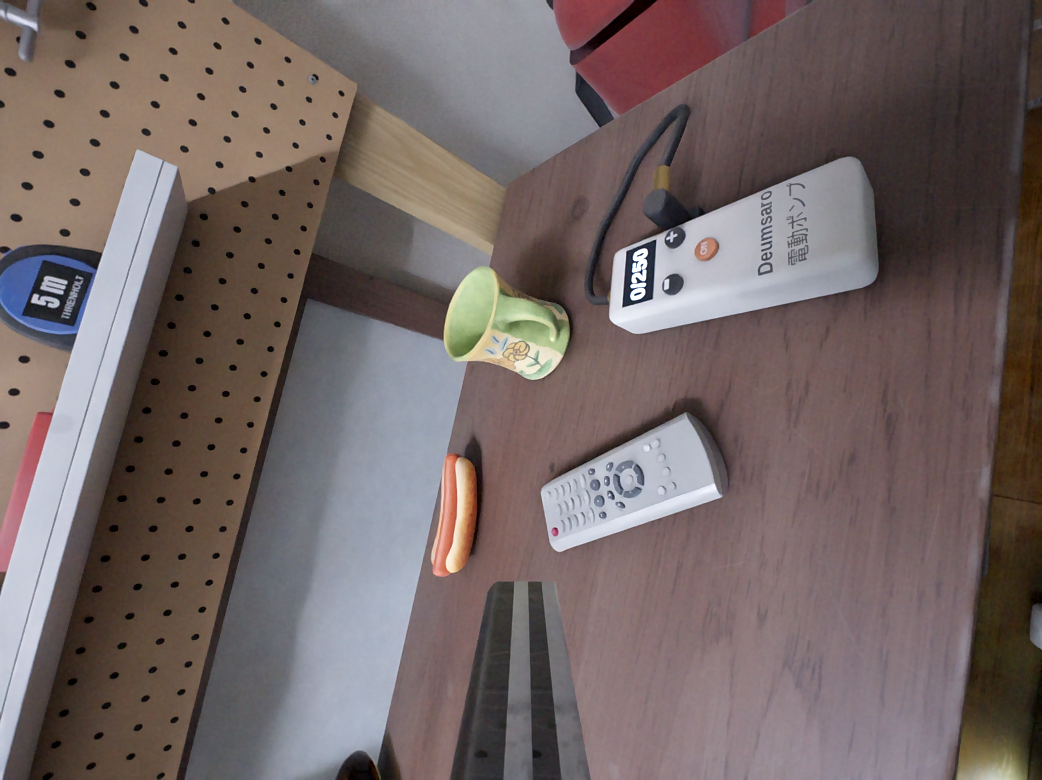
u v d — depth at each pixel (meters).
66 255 0.263
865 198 0.193
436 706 0.422
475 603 0.409
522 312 0.313
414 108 0.597
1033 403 0.600
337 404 0.531
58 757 0.313
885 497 0.187
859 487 0.195
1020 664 0.557
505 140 0.699
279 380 0.481
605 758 0.265
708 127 0.313
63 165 0.297
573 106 0.792
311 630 0.528
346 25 0.533
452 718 0.397
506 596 0.080
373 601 0.577
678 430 0.253
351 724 0.568
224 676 0.471
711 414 0.261
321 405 0.519
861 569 0.188
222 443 0.369
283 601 0.505
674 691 0.241
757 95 0.285
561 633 0.067
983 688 0.577
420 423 0.605
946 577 0.166
